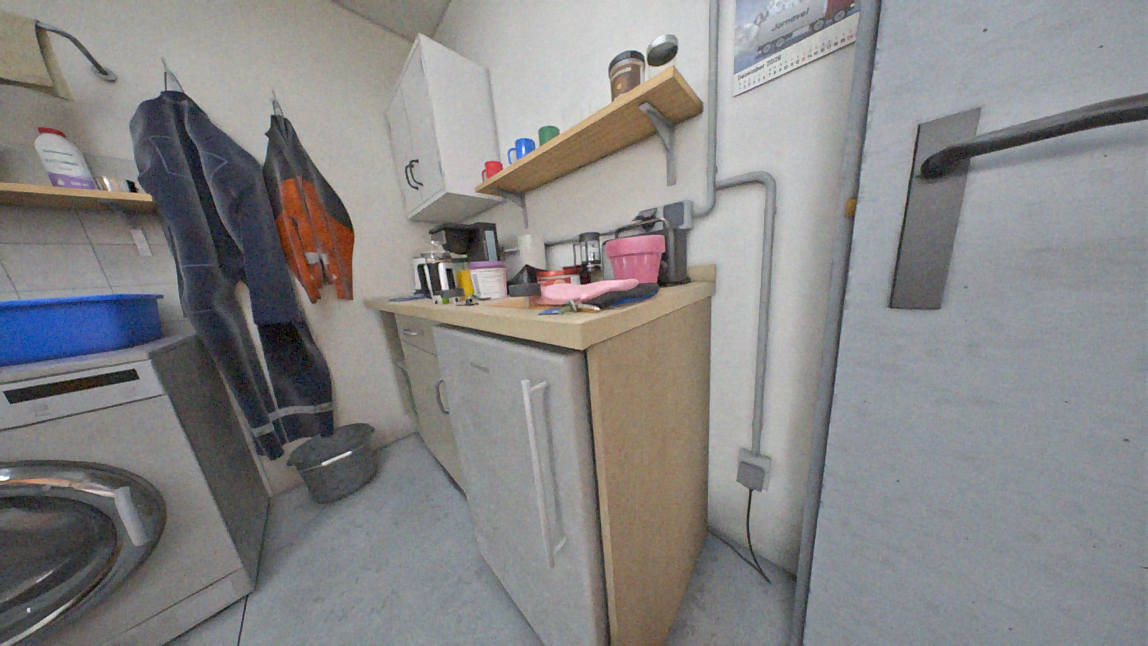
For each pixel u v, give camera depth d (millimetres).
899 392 350
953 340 311
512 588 707
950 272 303
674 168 756
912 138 303
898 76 301
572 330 330
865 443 384
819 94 539
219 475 833
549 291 495
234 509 862
